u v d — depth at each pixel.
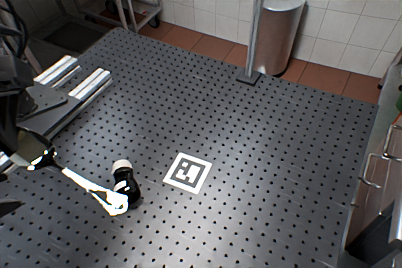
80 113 0.885
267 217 0.672
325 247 0.633
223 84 0.946
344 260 1.271
